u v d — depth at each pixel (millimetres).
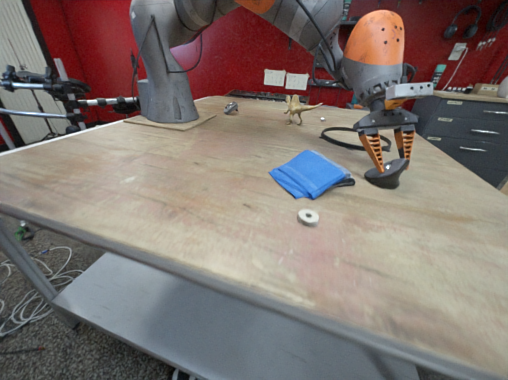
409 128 493
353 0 1700
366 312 243
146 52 754
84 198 407
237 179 502
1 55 2121
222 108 1245
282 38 1980
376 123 482
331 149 716
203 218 373
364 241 342
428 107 1665
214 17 651
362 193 474
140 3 676
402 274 290
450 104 1514
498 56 1603
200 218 372
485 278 291
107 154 592
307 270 289
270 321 695
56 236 1263
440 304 255
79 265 1098
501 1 1468
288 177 496
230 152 649
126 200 408
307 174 476
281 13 505
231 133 821
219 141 733
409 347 218
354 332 236
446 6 1560
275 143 743
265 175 527
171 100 843
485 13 1518
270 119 1058
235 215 384
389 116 487
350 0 1654
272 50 2055
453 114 1537
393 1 1632
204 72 2372
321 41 510
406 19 1659
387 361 615
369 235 355
